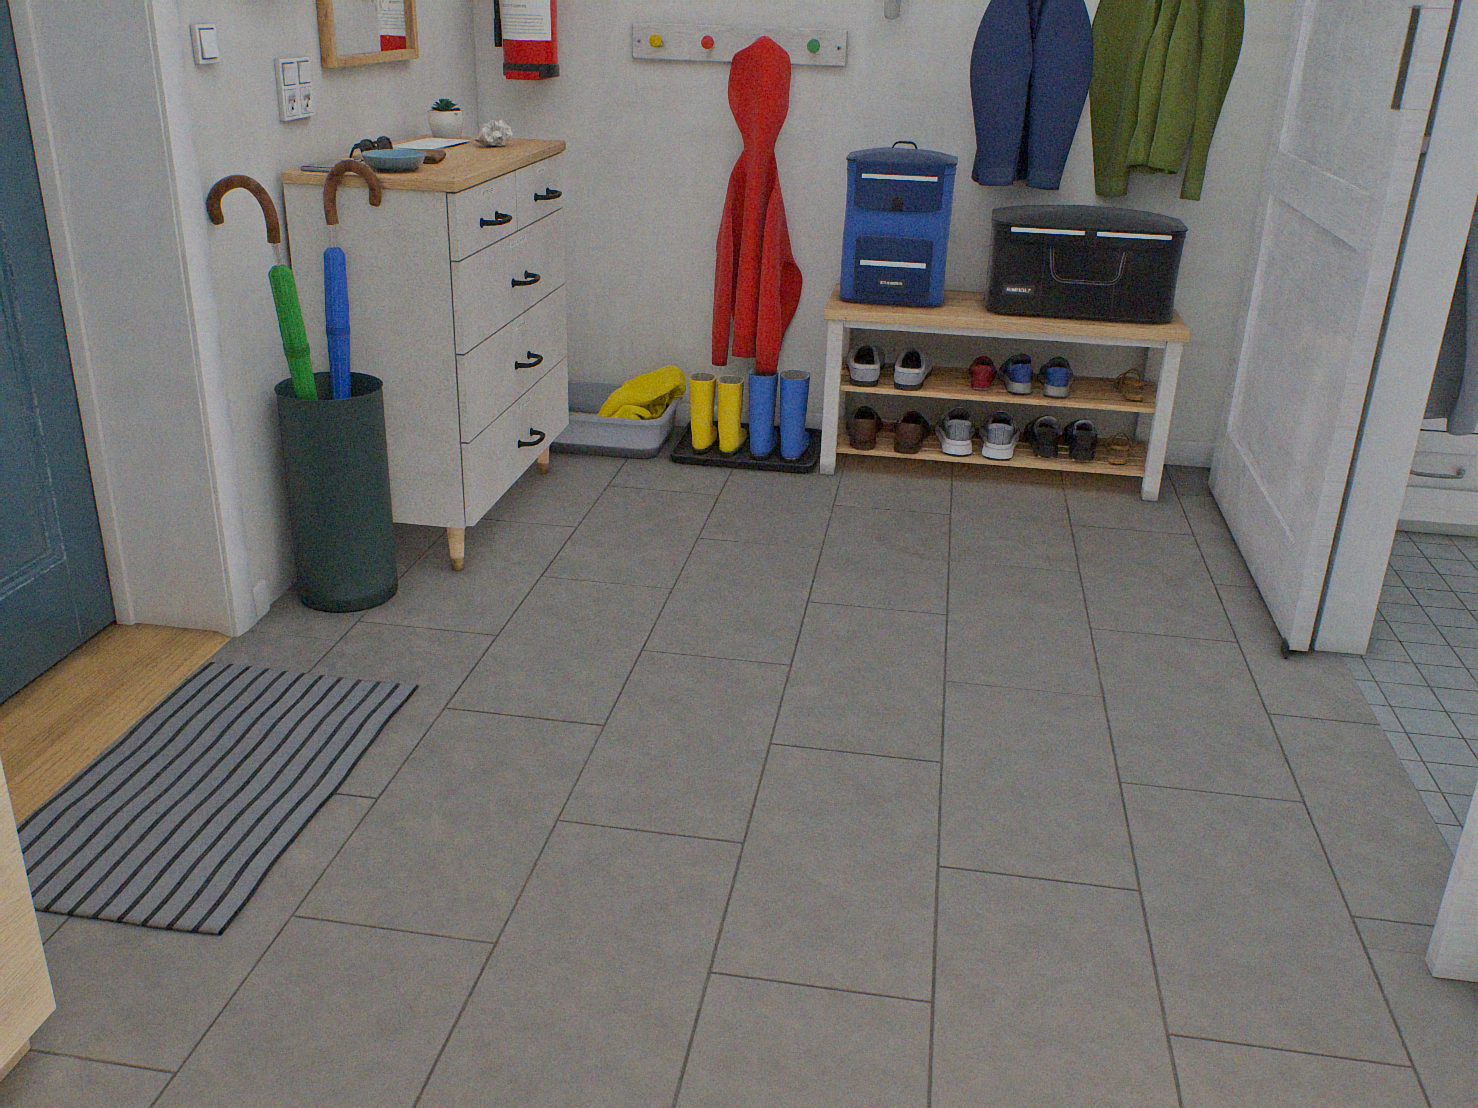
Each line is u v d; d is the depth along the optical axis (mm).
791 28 3499
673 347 3908
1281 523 2832
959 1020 1715
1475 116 2300
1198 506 3482
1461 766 2324
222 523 2551
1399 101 2347
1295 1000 1767
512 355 3043
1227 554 3186
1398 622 2860
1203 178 3366
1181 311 3633
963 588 2961
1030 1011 1734
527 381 3172
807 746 2325
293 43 2673
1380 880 2015
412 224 2640
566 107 3689
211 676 2485
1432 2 2214
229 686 2454
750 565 3046
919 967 1807
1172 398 3394
